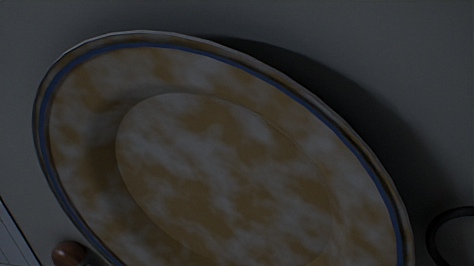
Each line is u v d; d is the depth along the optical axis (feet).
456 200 0.945
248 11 0.900
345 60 0.882
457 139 0.883
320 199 1.032
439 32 0.804
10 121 1.279
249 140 1.020
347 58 0.879
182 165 1.121
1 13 1.108
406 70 0.853
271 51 0.923
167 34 0.897
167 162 1.132
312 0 0.849
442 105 0.862
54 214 1.413
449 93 0.848
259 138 1.008
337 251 1.058
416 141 0.912
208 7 0.924
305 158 0.992
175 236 1.249
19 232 1.510
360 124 0.935
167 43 0.914
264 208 1.099
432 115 0.877
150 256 1.262
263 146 1.015
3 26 1.125
